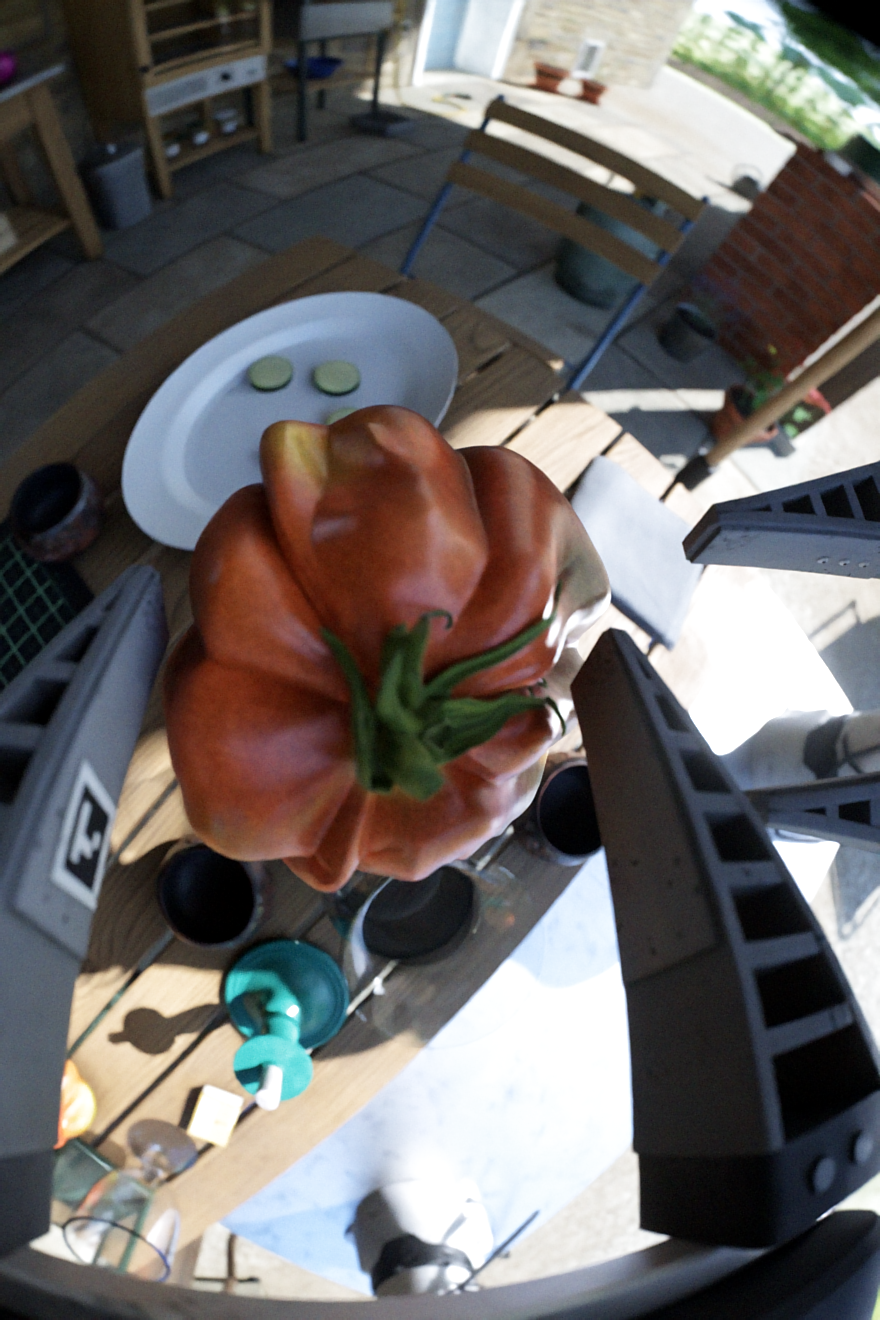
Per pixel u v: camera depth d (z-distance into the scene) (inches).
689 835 2.24
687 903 2.12
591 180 18.78
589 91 57.80
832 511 2.77
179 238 47.41
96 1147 14.46
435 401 16.34
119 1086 14.80
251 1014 14.99
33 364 44.66
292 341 16.83
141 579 2.77
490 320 29.37
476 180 21.85
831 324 35.20
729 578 18.03
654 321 52.16
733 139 74.05
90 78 21.73
